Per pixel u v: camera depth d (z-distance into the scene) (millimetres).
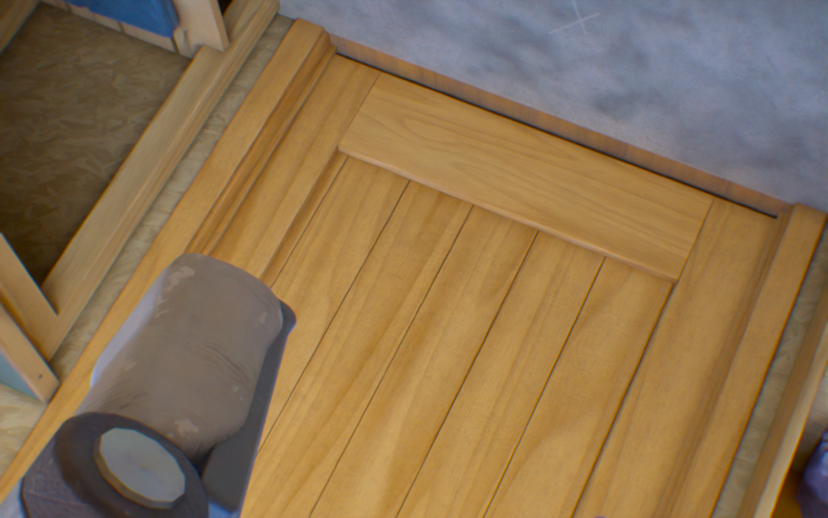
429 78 2477
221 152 2368
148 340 107
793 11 1879
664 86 2163
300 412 2224
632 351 2248
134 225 2279
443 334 2279
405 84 2500
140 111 2432
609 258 2333
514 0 2153
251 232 2366
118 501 84
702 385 2190
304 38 2477
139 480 87
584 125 2367
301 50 2465
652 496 2106
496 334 2274
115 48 2502
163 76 2466
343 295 2323
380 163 2427
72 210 2339
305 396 2237
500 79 2366
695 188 2380
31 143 2410
